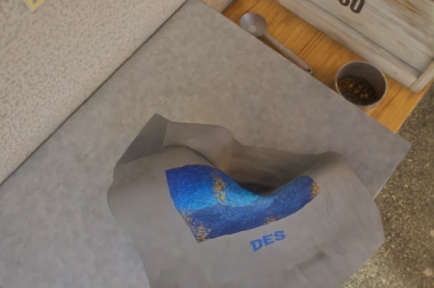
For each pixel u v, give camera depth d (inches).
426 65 32.14
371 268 53.23
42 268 24.26
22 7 18.93
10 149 24.72
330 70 34.88
